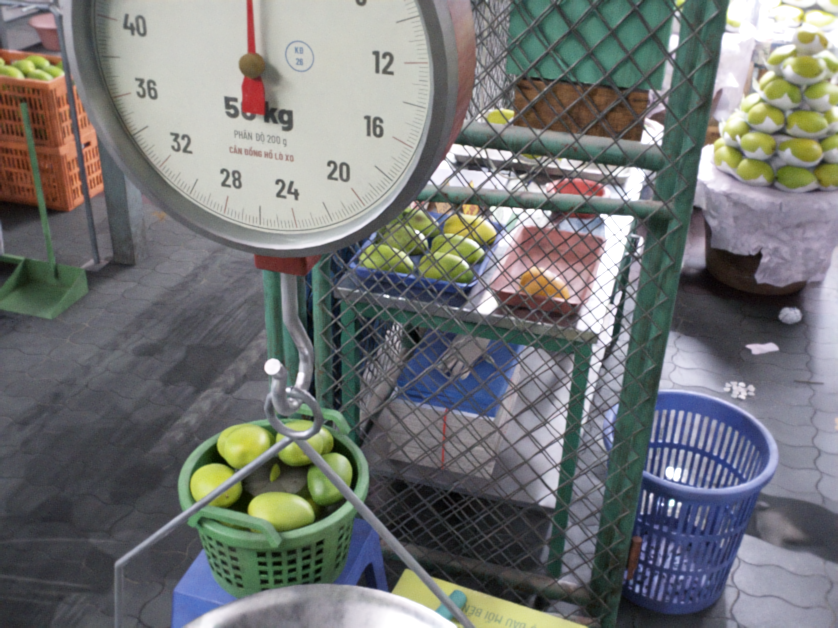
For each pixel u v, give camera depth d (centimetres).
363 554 184.2
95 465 272.5
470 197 167.8
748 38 432.5
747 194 347.0
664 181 168.6
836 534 256.3
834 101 344.1
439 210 245.0
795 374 324.7
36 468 270.6
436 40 41.5
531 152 174.2
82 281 355.7
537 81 173.5
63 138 409.5
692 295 372.0
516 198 167.7
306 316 211.3
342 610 89.5
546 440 252.7
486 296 212.7
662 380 319.1
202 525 160.2
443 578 238.3
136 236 377.1
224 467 167.6
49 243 352.6
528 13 166.8
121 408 296.7
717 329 349.7
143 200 436.8
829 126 341.3
